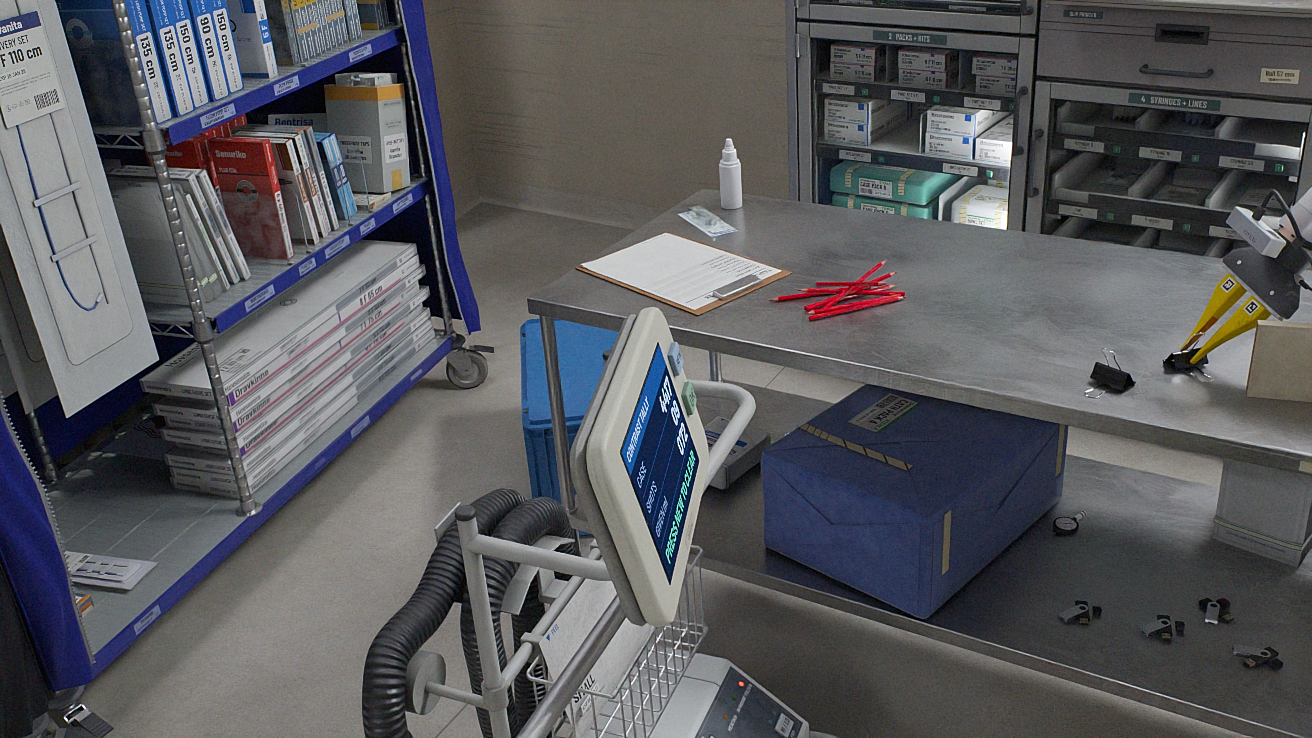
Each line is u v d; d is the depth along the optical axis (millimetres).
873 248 2231
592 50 4634
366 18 3188
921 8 3071
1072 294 2002
